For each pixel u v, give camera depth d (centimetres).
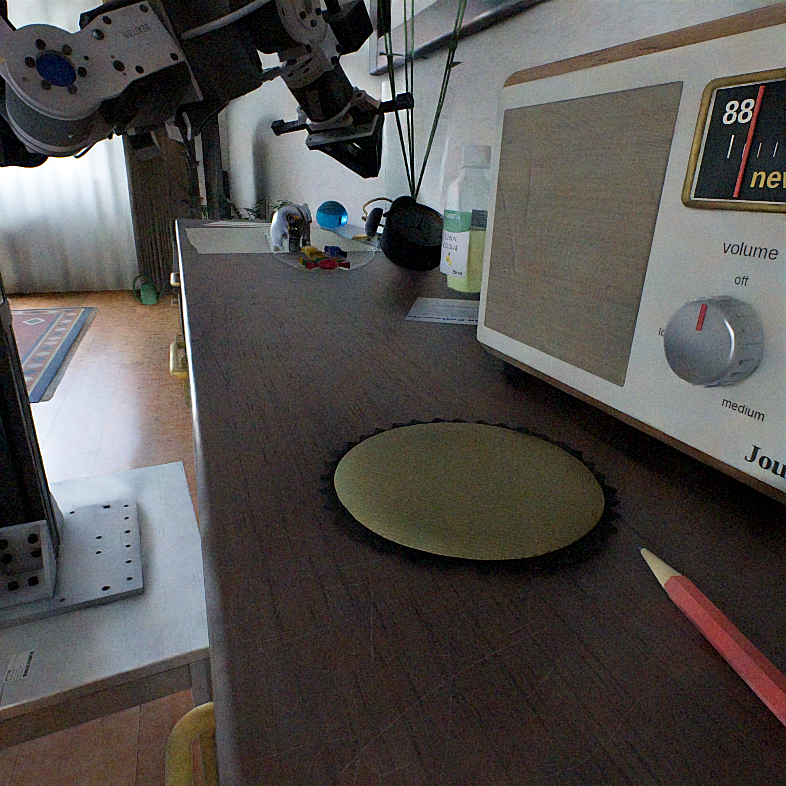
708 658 14.6
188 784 21.1
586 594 16.7
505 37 78.5
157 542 75.8
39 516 66.0
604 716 12.9
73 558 70.6
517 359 32.4
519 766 11.7
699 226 20.8
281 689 13.3
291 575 17.1
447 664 14.1
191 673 59.7
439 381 34.1
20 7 375.6
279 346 40.1
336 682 13.5
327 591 16.5
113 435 212.1
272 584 16.7
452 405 30.5
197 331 43.2
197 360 36.5
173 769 21.4
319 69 52.6
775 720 12.9
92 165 420.4
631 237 23.6
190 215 442.5
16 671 55.7
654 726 12.7
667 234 22.1
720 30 19.7
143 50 40.1
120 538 74.8
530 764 11.8
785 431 18.8
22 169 404.4
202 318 47.1
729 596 16.8
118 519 78.8
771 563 18.4
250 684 13.4
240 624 15.2
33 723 54.0
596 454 25.5
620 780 11.5
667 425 23.2
